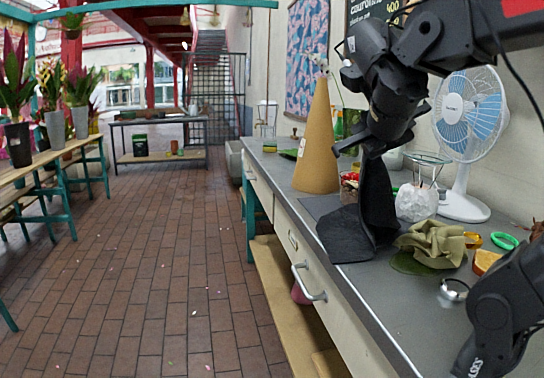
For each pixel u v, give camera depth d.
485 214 0.555
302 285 0.510
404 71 0.250
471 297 0.189
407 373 0.228
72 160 2.385
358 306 0.339
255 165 1.077
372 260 0.421
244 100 5.332
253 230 1.737
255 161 1.072
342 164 1.025
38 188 1.632
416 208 0.523
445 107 0.567
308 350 0.938
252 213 1.693
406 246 0.414
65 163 2.269
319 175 0.700
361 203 0.456
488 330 0.164
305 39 1.917
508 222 0.543
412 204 0.526
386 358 0.269
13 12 1.548
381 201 0.431
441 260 0.374
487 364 0.169
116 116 3.604
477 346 0.172
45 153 1.677
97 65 19.627
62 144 1.798
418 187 0.564
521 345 0.164
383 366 0.295
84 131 2.238
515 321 0.149
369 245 0.451
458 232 0.419
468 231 0.508
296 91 2.254
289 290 1.292
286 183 0.784
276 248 1.666
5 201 1.309
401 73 0.249
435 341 0.251
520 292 0.148
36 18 1.919
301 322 1.085
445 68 0.224
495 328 0.159
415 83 0.250
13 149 1.208
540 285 0.137
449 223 0.548
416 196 0.522
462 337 0.249
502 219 0.561
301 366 0.864
